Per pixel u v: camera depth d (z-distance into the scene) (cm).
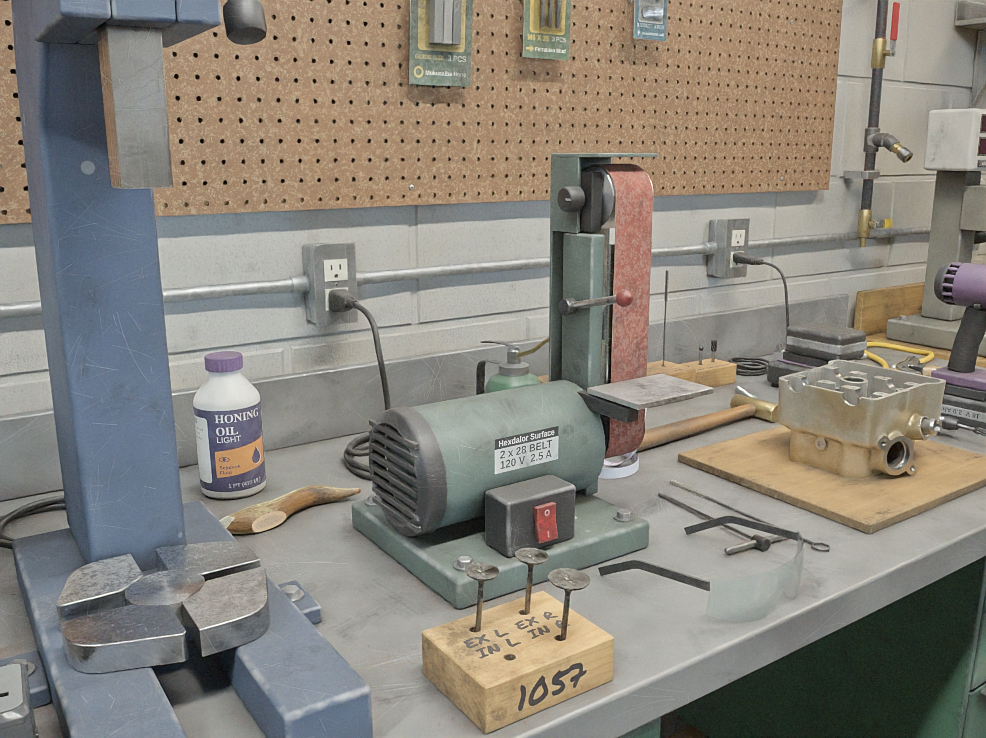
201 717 61.8
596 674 64.9
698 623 74.1
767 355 173.4
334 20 113.1
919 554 86.4
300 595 75.6
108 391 69.7
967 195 175.8
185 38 56.7
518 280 140.8
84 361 68.2
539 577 80.8
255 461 102.1
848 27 174.1
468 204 132.9
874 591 82.2
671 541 90.0
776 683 136.5
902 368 152.9
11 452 100.4
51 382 77.6
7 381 102.6
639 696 65.7
